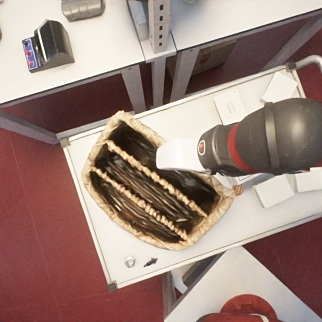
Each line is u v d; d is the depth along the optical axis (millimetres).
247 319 826
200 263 1601
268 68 1619
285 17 999
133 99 1408
